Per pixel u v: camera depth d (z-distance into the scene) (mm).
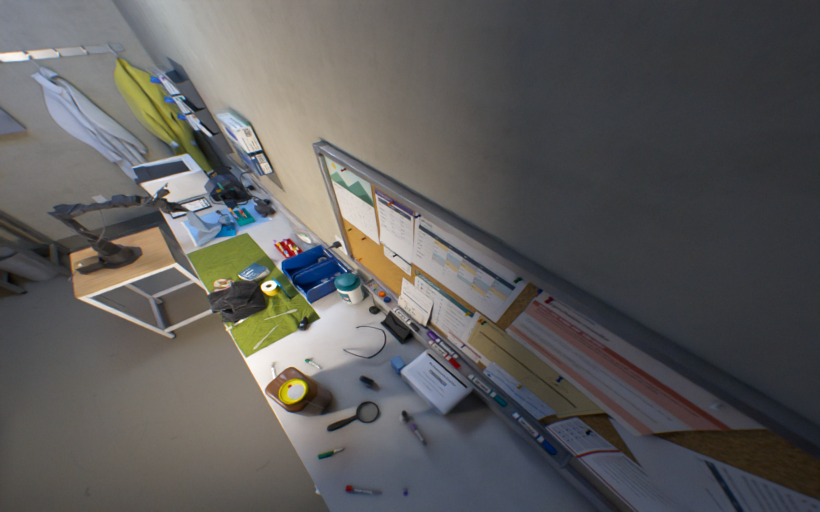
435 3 312
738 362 304
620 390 450
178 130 2454
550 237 389
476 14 288
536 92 291
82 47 1928
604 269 357
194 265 1540
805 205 203
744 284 258
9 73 1868
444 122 405
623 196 289
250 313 1285
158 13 1218
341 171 718
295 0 487
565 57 255
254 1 587
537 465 917
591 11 225
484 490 873
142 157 2542
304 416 1018
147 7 1299
